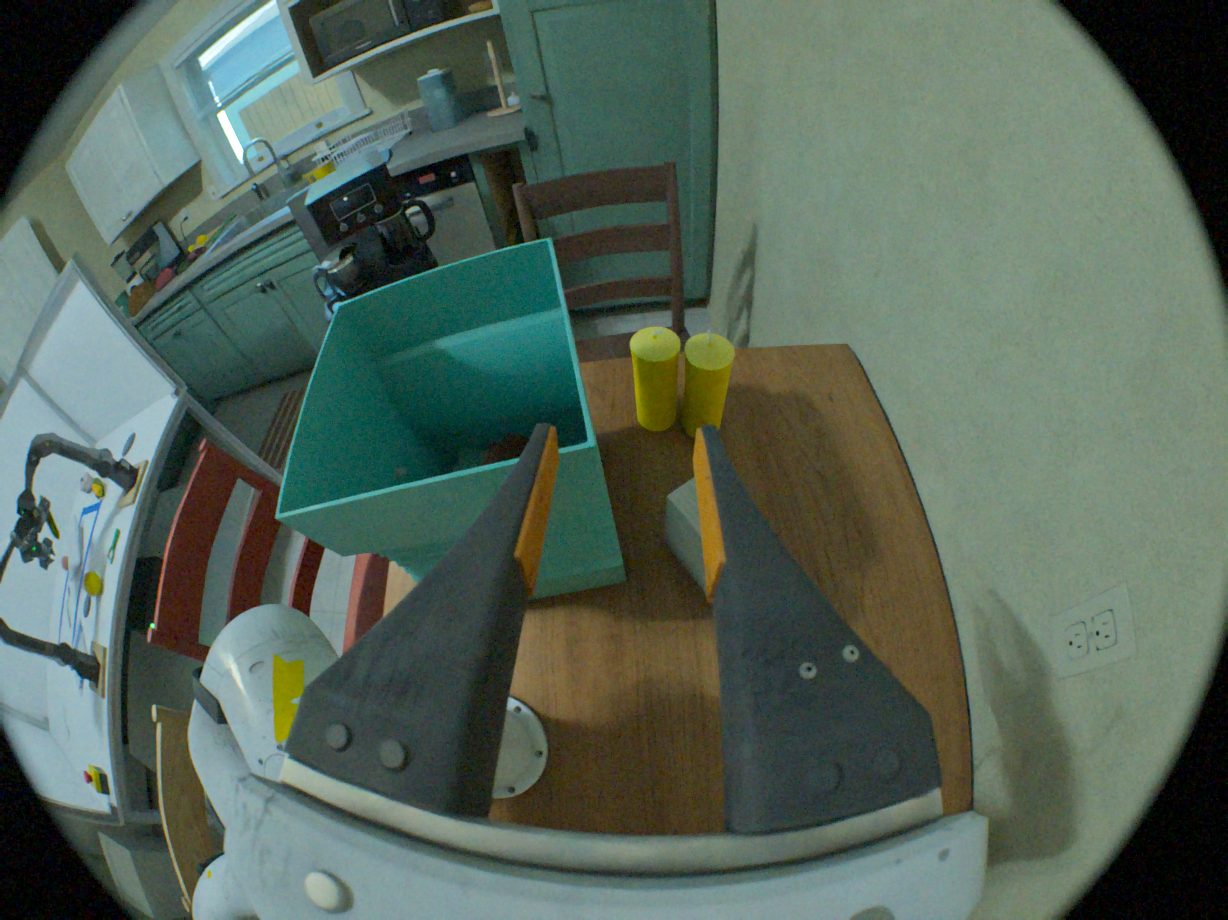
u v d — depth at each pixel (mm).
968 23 118
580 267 1522
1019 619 275
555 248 885
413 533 269
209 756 148
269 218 1122
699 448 96
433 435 497
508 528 76
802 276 785
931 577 415
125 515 691
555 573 414
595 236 881
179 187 1148
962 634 375
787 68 528
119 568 598
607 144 1093
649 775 361
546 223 1360
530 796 359
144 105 525
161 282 1206
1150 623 90
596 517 356
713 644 426
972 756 294
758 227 969
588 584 457
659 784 354
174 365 1581
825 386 583
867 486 493
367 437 362
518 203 786
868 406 555
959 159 261
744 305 1236
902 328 483
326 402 301
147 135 653
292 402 1859
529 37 758
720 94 924
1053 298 203
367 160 833
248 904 102
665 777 357
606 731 392
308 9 605
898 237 434
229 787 139
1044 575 245
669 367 471
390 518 245
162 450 839
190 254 1226
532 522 81
